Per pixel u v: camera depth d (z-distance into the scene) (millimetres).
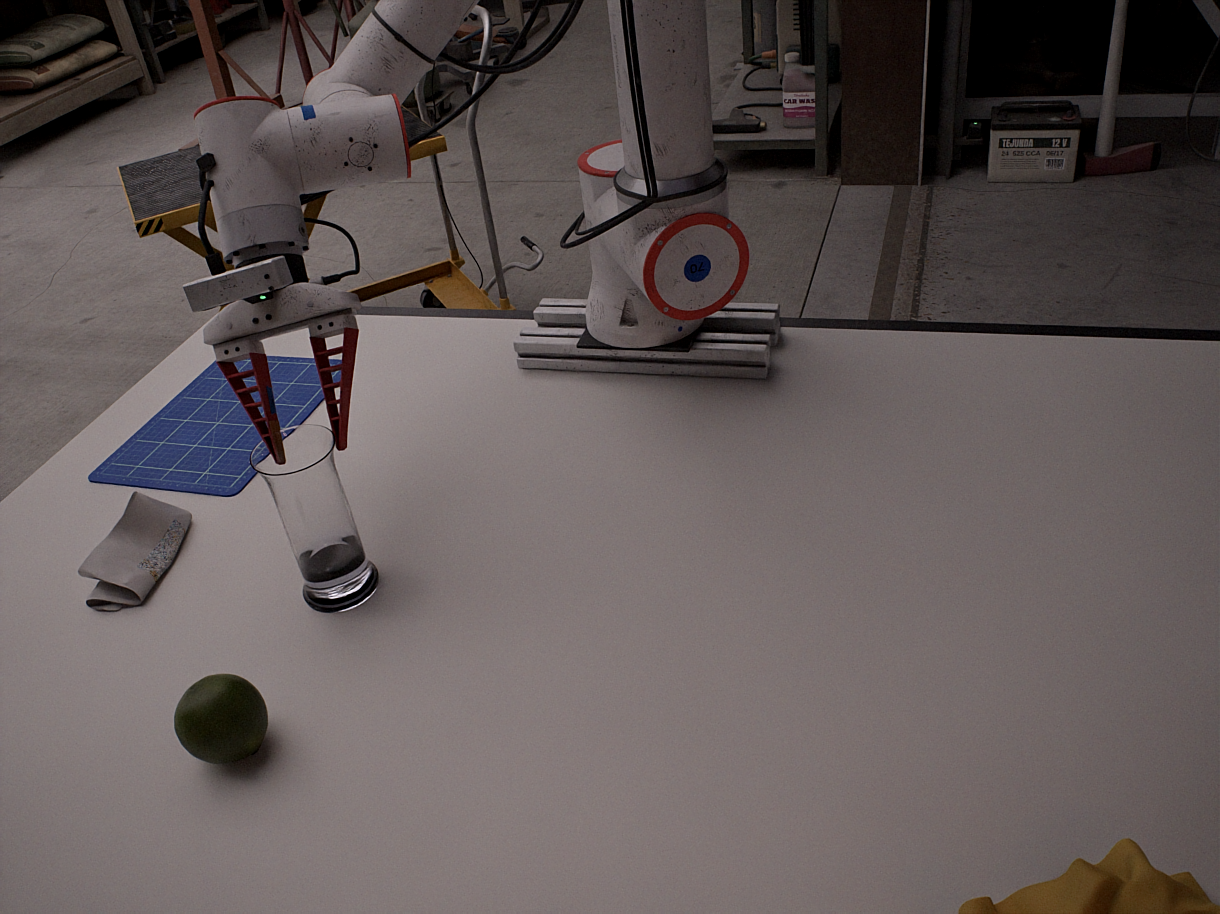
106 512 1186
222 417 1324
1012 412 1123
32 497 1232
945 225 3127
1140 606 873
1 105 5111
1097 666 828
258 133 931
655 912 705
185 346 1512
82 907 763
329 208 3915
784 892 705
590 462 1146
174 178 2393
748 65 4274
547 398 1267
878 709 821
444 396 1302
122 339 3204
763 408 1190
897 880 702
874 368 1230
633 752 818
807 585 946
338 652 951
